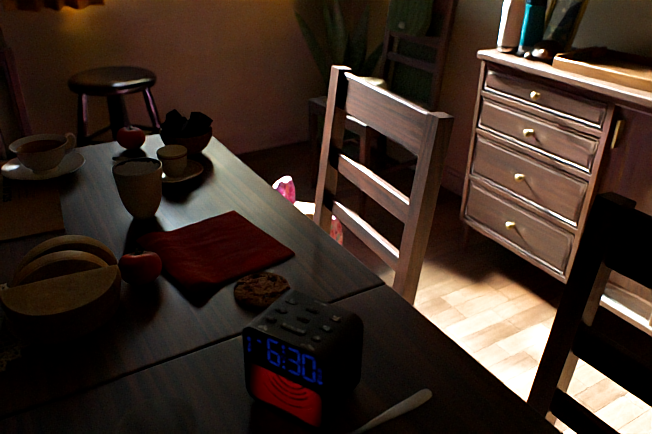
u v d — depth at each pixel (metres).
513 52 1.939
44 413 0.598
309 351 0.539
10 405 0.606
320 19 3.151
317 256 0.874
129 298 0.774
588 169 1.729
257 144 3.258
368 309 0.760
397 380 0.647
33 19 2.452
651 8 1.821
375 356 0.681
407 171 3.042
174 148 1.119
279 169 3.040
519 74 1.864
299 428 0.585
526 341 1.856
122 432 0.578
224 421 0.592
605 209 0.699
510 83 1.905
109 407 0.606
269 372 0.601
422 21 2.430
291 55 3.151
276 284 0.787
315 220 1.412
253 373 0.609
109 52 2.663
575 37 2.074
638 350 1.825
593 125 1.677
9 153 2.569
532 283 2.145
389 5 2.660
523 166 1.940
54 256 0.733
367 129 2.342
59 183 1.088
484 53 1.954
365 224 1.236
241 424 0.589
